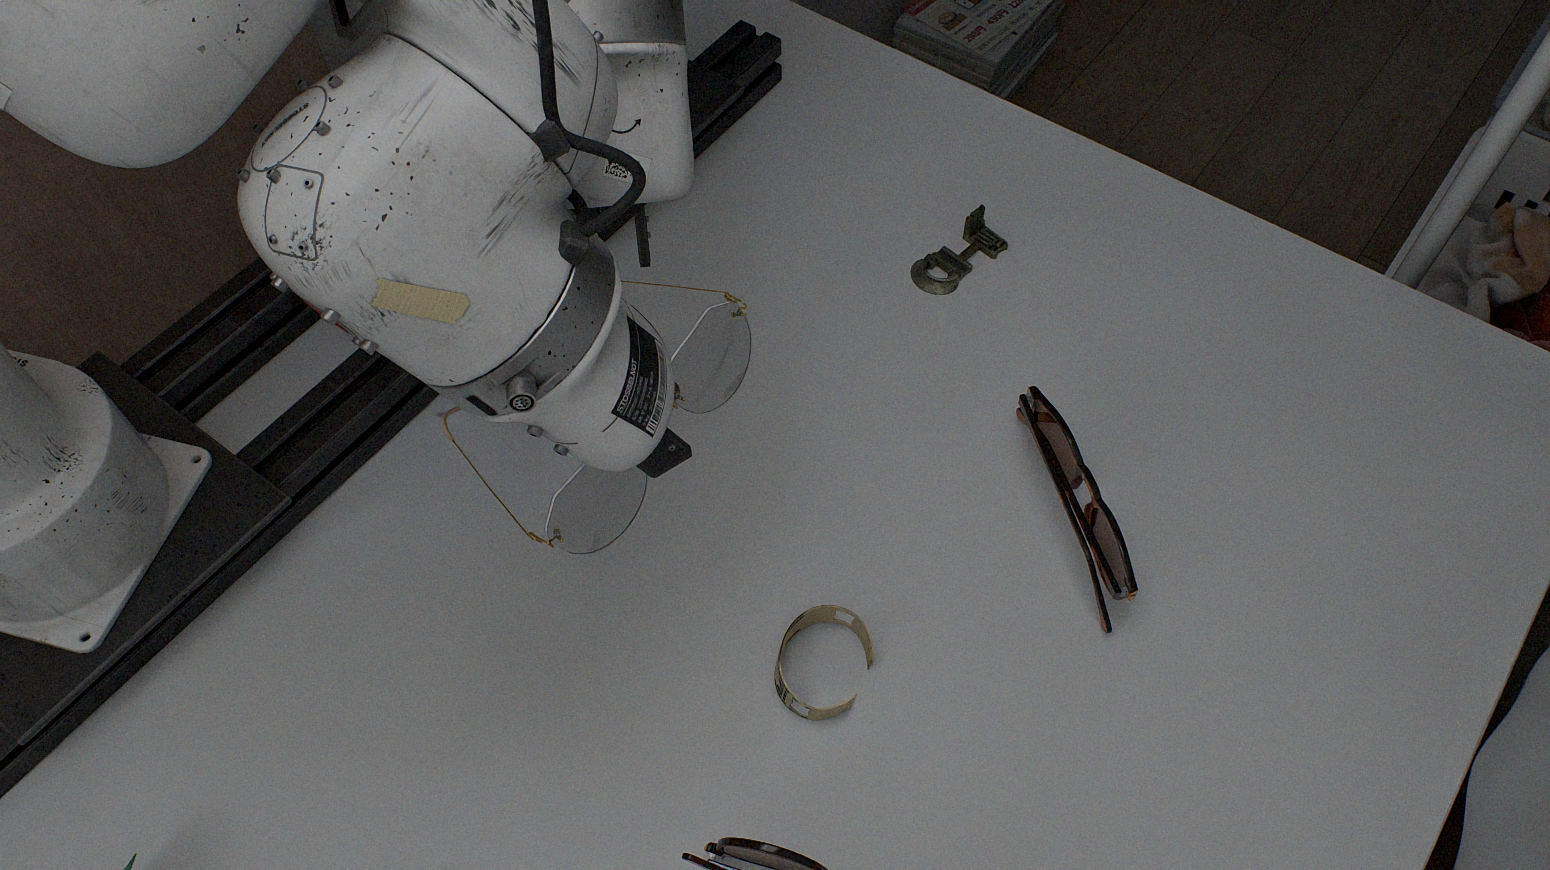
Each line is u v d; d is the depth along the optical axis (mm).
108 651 631
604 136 387
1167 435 751
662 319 807
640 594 696
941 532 716
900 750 644
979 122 907
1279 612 684
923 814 625
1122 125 2196
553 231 386
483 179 355
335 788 637
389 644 681
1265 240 838
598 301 400
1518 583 692
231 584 700
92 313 1074
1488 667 665
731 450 749
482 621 688
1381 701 655
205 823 628
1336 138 2170
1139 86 2253
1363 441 747
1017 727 650
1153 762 638
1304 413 759
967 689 662
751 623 685
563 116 364
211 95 323
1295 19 2351
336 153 338
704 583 700
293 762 645
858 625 669
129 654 663
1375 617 682
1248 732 647
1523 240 1023
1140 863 610
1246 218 850
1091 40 2326
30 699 617
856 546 711
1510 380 770
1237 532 713
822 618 678
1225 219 850
